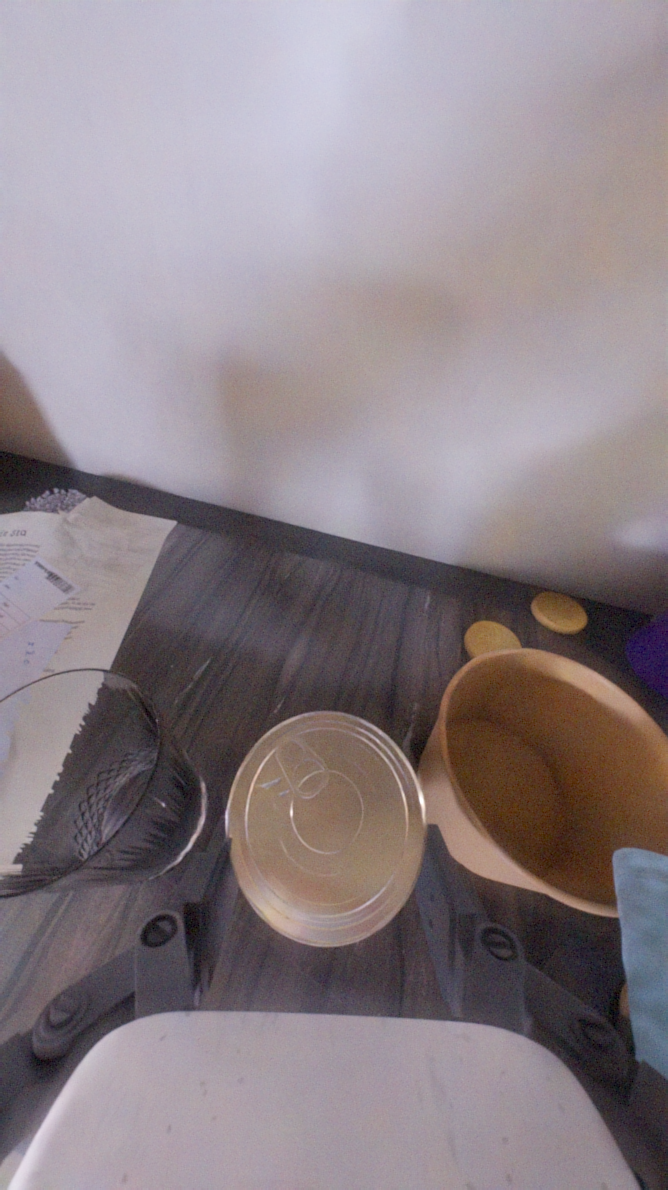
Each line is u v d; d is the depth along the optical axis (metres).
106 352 0.329
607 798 0.207
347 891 0.126
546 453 0.277
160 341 0.306
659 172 0.173
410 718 0.275
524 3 0.153
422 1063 0.068
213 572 0.359
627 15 0.149
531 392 0.252
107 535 0.379
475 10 0.158
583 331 0.221
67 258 0.281
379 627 0.327
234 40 0.183
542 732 0.246
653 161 0.171
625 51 0.154
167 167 0.225
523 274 0.211
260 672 0.293
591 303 0.212
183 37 0.187
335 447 0.327
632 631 0.340
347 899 0.124
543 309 0.220
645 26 0.149
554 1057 0.071
